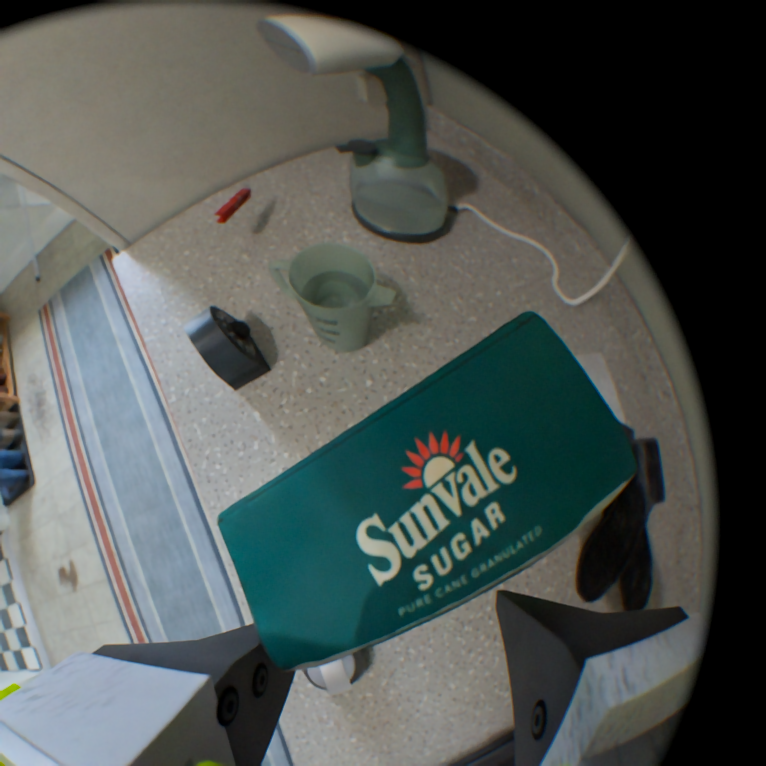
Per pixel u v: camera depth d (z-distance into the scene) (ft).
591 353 0.419
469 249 0.618
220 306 1.107
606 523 0.462
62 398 5.584
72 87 0.332
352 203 0.755
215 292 1.111
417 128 0.254
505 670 0.705
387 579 0.170
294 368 1.009
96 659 0.233
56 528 5.803
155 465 4.741
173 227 1.168
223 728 0.189
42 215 5.059
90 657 0.238
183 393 1.203
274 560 0.221
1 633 7.072
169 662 0.225
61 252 5.673
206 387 1.159
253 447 1.097
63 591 5.830
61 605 5.889
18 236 5.364
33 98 0.325
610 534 0.453
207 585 4.480
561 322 0.480
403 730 0.880
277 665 0.215
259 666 0.235
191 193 1.042
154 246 1.221
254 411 1.086
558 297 0.453
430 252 0.705
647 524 0.336
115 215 1.072
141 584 4.978
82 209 0.981
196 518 4.496
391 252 0.779
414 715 0.864
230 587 4.331
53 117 0.452
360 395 0.920
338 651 0.185
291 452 1.040
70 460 5.549
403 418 0.170
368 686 0.948
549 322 0.515
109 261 5.003
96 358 5.179
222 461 1.151
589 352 0.430
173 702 0.166
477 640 0.768
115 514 5.124
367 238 0.809
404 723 0.880
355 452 0.189
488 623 0.750
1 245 5.383
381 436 0.179
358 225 0.811
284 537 0.217
